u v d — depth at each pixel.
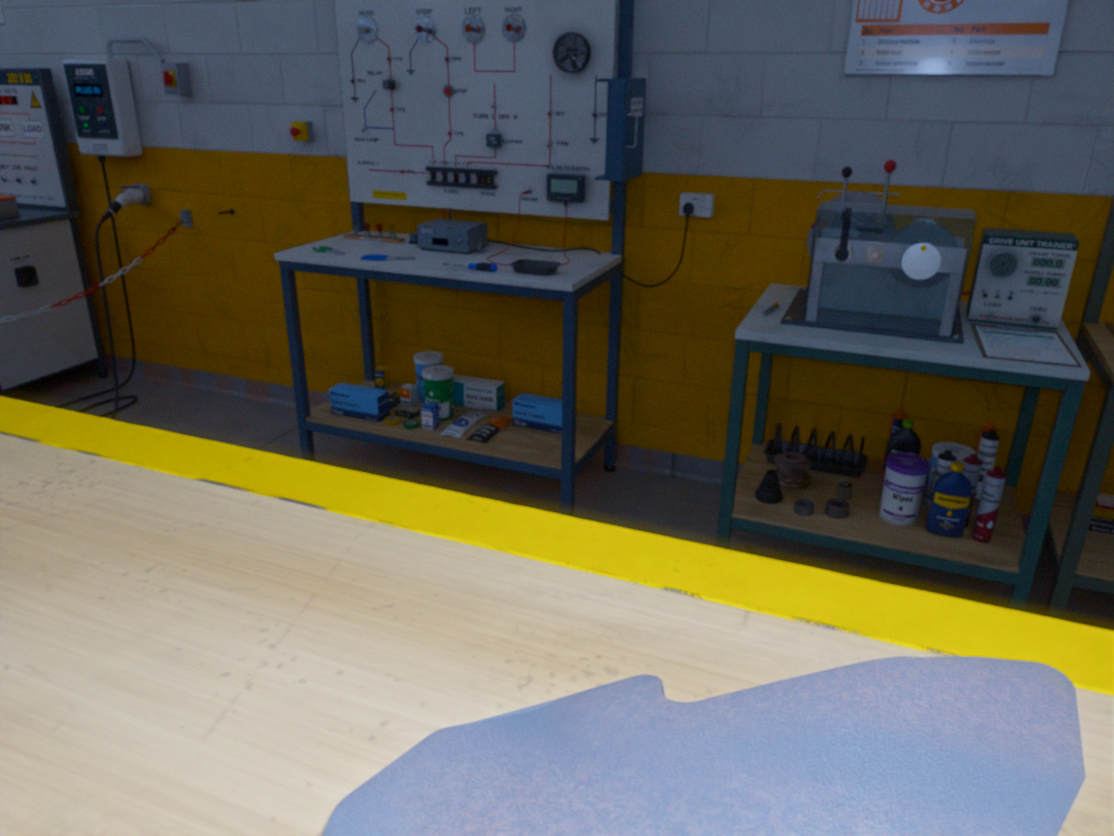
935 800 0.137
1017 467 2.840
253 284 3.974
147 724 0.171
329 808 0.152
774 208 2.931
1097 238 2.589
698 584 0.220
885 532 2.577
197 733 0.169
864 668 0.166
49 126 3.982
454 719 0.173
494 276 2.801
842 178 2.812
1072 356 2.222
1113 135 2.483
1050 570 2.807
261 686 0.182
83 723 0.172
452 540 0.240
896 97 2.667
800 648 0.195
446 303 3.592
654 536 0.243
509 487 3.342
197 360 4.297
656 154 3.025
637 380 3.367
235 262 3.970
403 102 3.200
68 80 3.821
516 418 3.317
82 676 0.185
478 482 3.381
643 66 2.936
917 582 2.736
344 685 0.183
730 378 3.211
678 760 0.147
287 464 0.285
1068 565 2.383
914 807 0.135
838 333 2.416
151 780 0.158
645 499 3.255
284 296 3.208
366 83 3.232
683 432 3.368
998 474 2.449
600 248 3.233
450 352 3.672
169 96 3.782
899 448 2.809
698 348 3.220
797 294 2.788
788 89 2.781
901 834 0.130
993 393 2.862
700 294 3.142
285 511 0.254
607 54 2.843
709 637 0.199
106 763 0.162
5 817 0.150
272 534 0.242
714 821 0.131
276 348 4.058
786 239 2.951
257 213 3.818
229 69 3.607
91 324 4.367
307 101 3.512
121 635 0.198
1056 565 2.453
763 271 3.021
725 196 2.981
